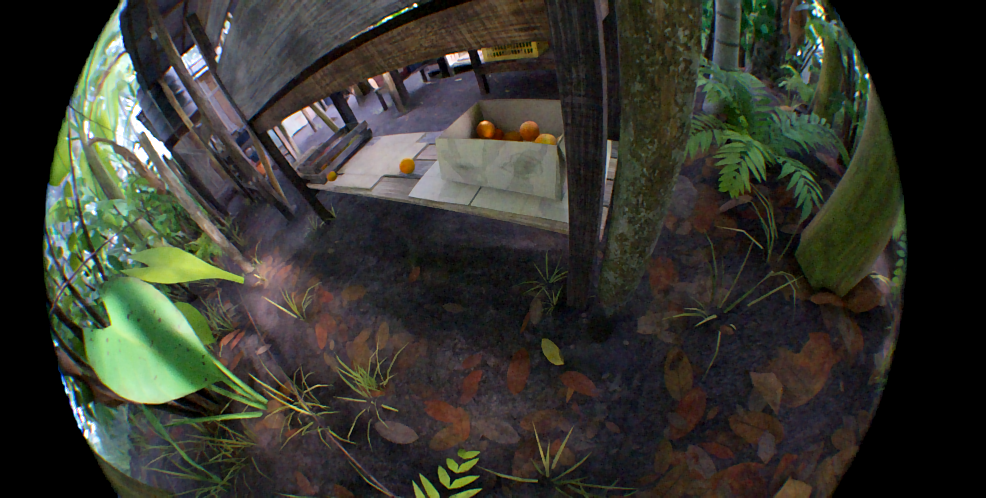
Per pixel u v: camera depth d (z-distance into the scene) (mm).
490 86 2133
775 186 464
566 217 625
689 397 425
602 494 412
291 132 4045
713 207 662
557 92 1720
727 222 587
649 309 670
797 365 224
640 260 345
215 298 1252
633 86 179
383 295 999
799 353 232
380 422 678
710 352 449
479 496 482
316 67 501
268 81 537
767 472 147
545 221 645
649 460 394
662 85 155
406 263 1067
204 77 2093
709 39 935
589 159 354
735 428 282
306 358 887
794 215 371
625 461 439
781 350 280
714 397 372
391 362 814
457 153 694
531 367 691
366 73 421
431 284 967
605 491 413
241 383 594
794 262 331
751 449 218
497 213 708
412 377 764
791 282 322
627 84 185
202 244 1772
